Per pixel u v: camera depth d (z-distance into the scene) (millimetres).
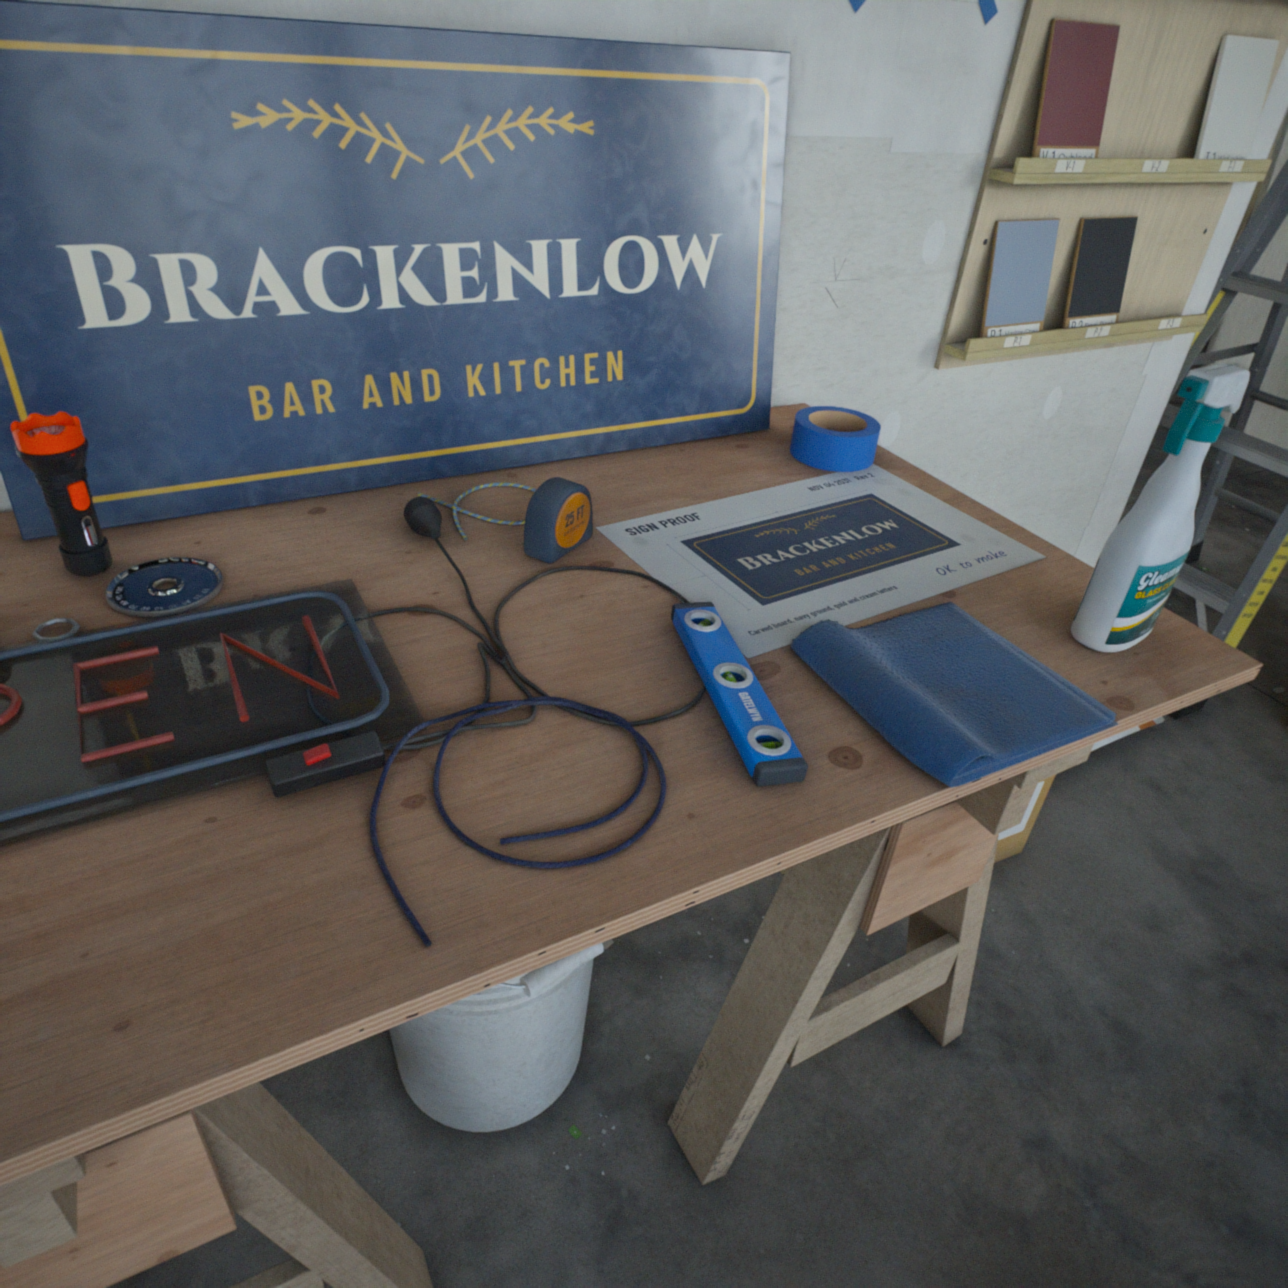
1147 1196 1194
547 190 1019
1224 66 1443
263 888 583
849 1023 1114
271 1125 760
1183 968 1496
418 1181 1149
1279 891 1650
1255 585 1932
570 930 572
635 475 1142
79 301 854
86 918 556
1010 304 1476
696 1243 1112
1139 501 823
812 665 815
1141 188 1521
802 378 1405
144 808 632
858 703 766
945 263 1420
